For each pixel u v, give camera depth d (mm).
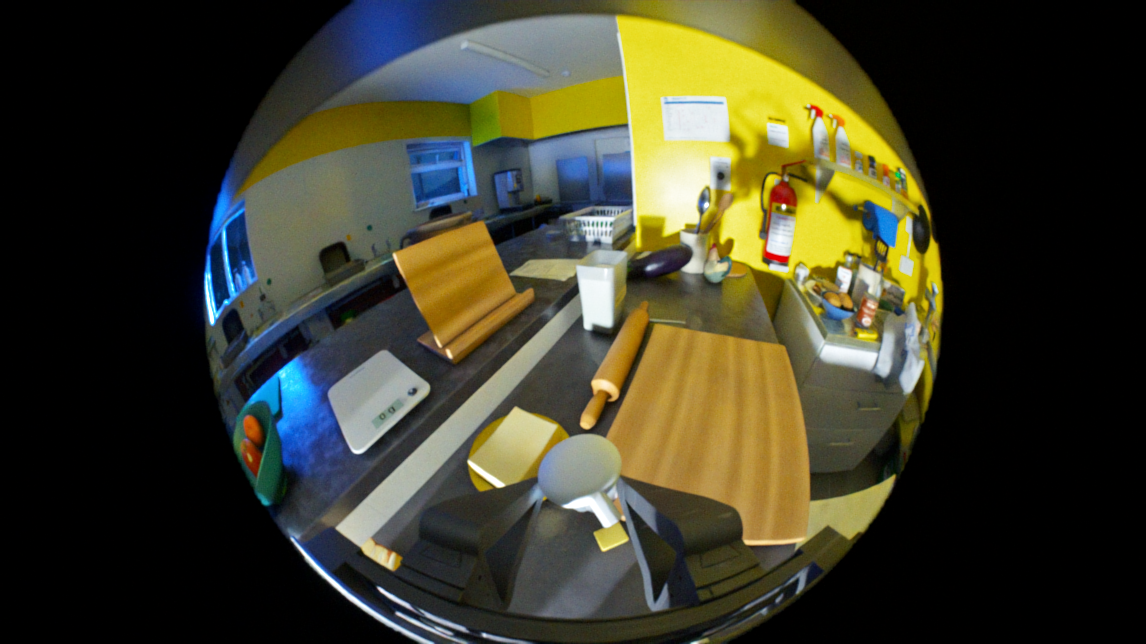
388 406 290
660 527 53
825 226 685
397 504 235
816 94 416
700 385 396
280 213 1018
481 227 545
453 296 464
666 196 1032
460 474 307
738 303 680
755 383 369
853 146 418
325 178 1382
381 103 1606
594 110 2691
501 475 268
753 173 785
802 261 814
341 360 417
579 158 3669
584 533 227
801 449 225
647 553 59
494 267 562
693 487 239
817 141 481
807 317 623
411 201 2380
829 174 515
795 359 668
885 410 328
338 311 1796
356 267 1582
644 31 653
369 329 543
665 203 1049
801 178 614
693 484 243
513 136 2892
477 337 446
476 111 2667
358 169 1688
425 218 2613
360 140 1586
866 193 471
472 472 298
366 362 385
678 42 625
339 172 1504
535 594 149
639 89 835
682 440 308
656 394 396
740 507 192
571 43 1486
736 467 245
